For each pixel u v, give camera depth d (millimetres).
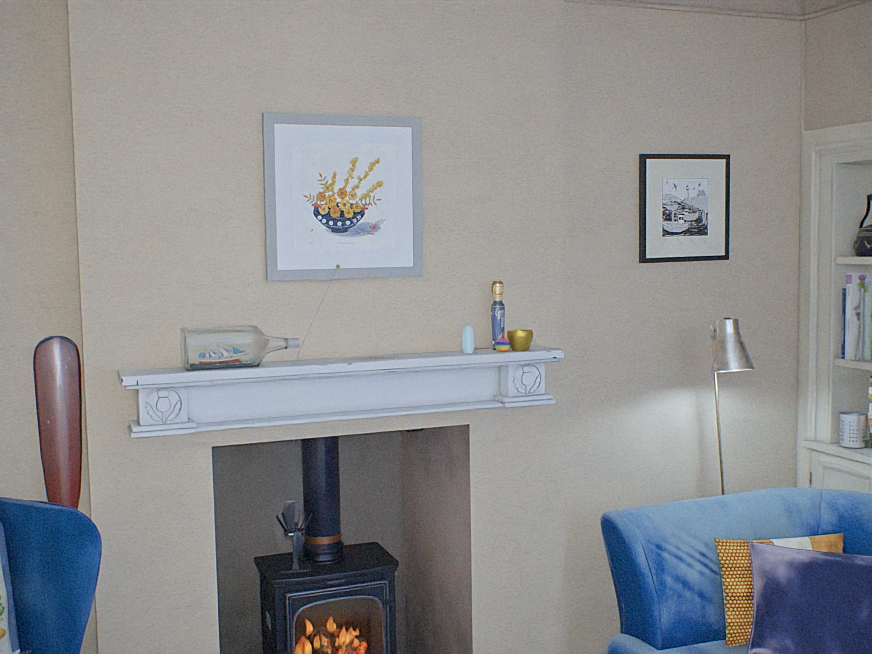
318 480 3562
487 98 3399
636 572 3387
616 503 3806
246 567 3972
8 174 3037
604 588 3814
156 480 3096
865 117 3677
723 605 3442
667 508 3540
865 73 3666
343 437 4077
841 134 3777
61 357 3114
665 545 3431
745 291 3949
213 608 3189
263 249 3163
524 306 3506
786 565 3285
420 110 3316
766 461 4047
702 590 3417
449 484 3673
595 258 3696
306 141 3162
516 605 3581
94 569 2717
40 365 3094
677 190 3777
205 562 3169
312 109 3187
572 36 3596
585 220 3669
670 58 3749
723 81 3841
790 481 4099
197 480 3141
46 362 3099
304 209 3182
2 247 3046
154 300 3055
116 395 3035
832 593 3188
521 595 3585
